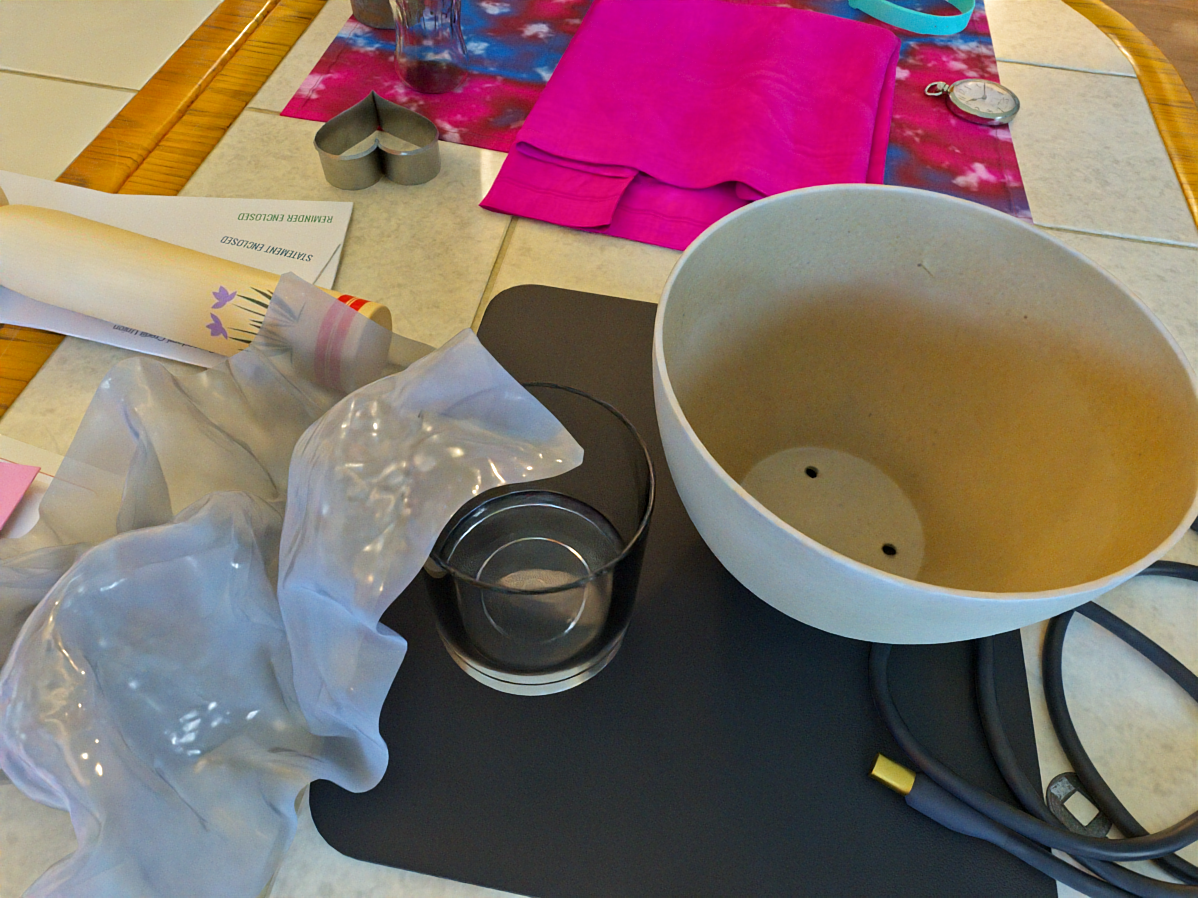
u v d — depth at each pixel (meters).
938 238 0.333
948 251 0.334
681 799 0.298
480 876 0.281
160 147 0.517
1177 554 0.374
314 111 0.546
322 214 0.480
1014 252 0.321
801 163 0.521
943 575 0.339
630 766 0.304
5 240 0.380
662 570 0.353
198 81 0.563
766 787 0.302
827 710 0.320
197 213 0.473
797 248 0.340
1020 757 0.313
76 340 0.421
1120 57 0.635
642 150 0.522
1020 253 0.320
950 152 0.551
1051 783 0.311
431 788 0.297
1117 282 0.295
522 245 0.479
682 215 0.498
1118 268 0.489
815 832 0.294
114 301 0.381
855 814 0.298
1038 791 0.306
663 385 0.258
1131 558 0.249
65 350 0.416
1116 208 0.524
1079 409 0.316
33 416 0.391
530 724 0.312
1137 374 0.292
